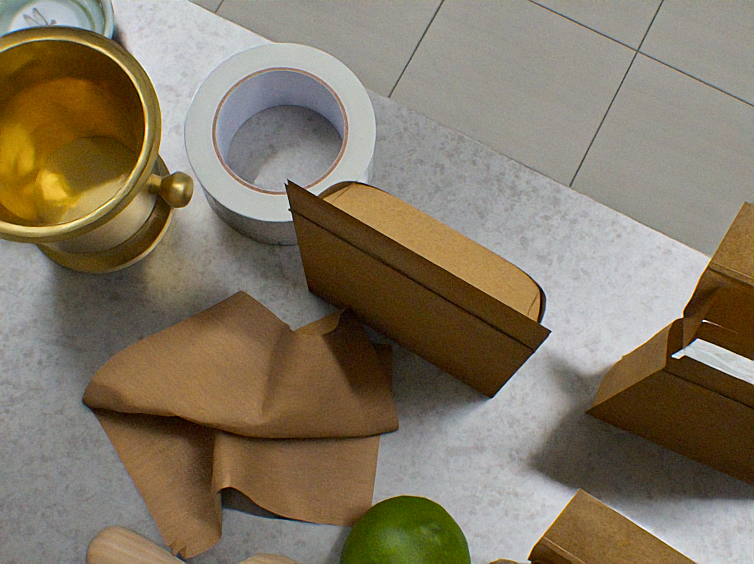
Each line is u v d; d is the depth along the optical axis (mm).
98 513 567
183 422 578
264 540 564
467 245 488
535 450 578
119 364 549
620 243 610
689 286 604
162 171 604
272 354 555
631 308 600
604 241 611
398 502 516
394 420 569
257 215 562
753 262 420
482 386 568
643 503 571
